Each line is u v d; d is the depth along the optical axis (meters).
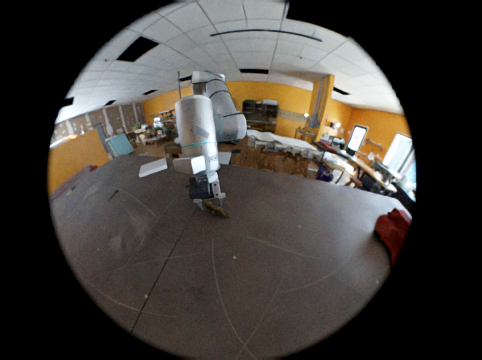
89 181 0.415
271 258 0.212
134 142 3.923
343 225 0.253
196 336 0.064
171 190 0.411
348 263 0.144
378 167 0.849
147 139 3.694
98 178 0.456
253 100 4.237
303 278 0.156
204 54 1.605
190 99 0.171
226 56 1.776
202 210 0.338
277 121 4.742
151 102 5.343
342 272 0.132
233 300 0.135
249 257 0.218
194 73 0.335
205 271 0.186
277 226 0.290
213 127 0.227
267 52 1.418
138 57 0.949
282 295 0.134
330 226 0.263
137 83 2.210
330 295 0.099
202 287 0.155
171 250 0.216
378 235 0.161
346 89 1.625
